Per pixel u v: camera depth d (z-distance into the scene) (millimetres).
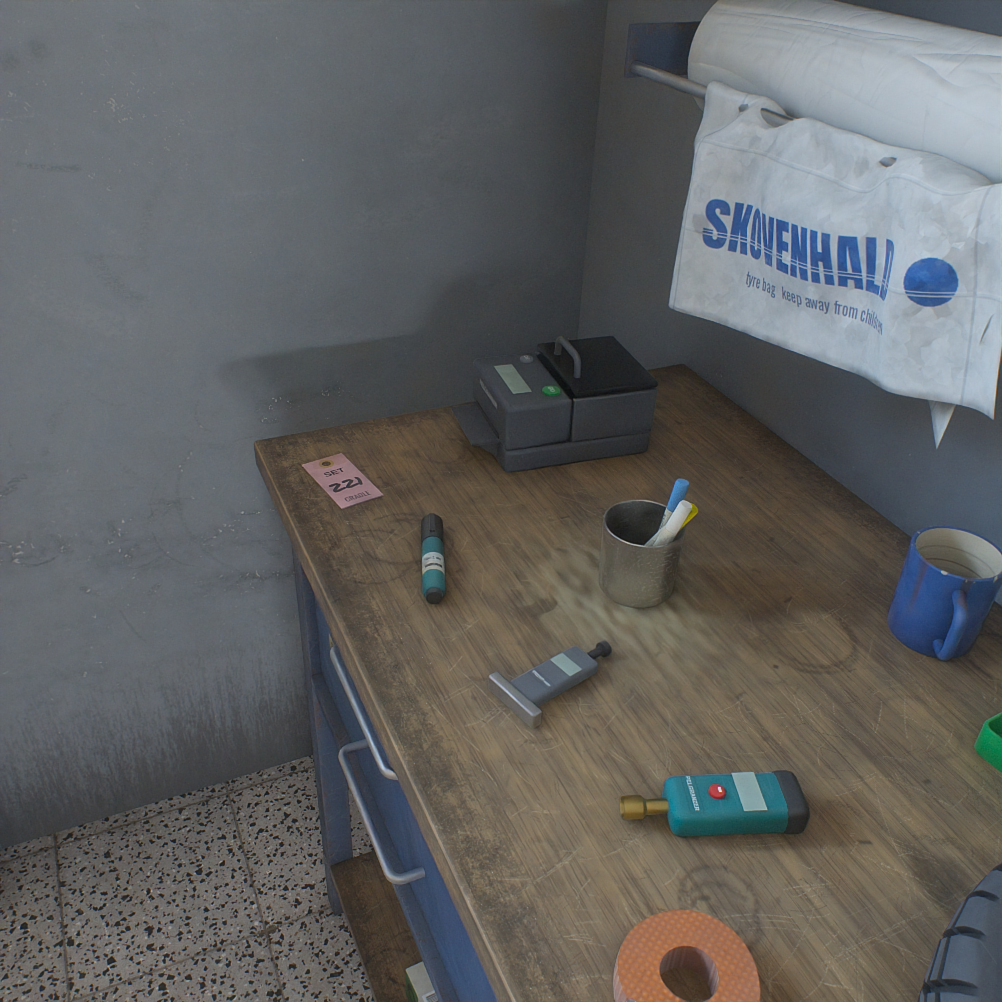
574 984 609
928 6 879
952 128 698
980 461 928
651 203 1347
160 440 1415
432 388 1562
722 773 752
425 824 718
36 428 1330
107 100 1156
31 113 1131
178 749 1746
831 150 758
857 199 735
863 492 1082
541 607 907
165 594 1560
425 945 992
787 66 838
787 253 804
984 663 866
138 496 1448
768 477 1110
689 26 987
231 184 1266
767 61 859
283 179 1290
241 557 1583
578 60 1372
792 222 784
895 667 858
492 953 625
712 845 698
